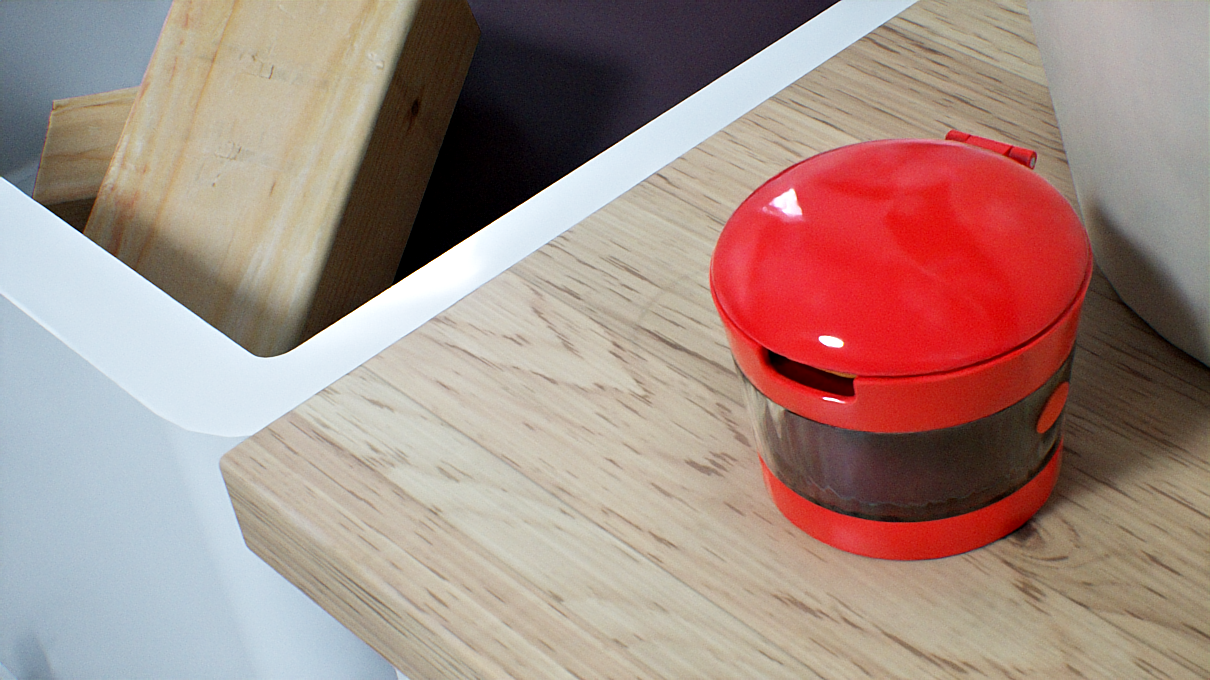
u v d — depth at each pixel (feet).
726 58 2.855
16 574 2.415
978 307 1.274
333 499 1.515
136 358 1.724
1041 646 1.323
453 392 1.586
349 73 2.462
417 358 1.623
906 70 1.830
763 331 1.306
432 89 2.622
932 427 1.302
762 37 2.855
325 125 2.450
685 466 1.491
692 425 1.522
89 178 2.968
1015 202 1.329
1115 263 1.517
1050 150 1.714
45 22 3.474
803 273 1.306
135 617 2.092
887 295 1.280
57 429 1.928
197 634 1.945
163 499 1.788
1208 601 1.333
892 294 1.280
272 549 1.575
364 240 2.533
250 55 2.484
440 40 2.596
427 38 2.548
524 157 2.863
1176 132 1.343
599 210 1.737
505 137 2.874
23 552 2.323
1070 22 1.371
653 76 2.864
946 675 1.316
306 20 2.486
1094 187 1.479
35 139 3.549
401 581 1.443
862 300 1.282
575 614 1.398
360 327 1.715
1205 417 1.457
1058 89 1.462
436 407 1.576
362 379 1.613
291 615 1.772
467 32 2.695
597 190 1.814
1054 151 1.713
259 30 2.490
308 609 1.766
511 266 1.697
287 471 1.544
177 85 2.486
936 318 1.270
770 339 1.302
